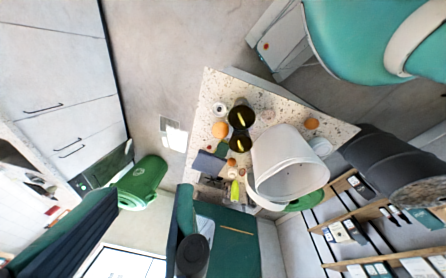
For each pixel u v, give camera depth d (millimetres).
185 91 1365
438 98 1130
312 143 512
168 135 1783
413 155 917
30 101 776
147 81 1348
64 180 1112
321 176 378
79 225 53
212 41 1072
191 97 1399
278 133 453
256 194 437
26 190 1304
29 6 661
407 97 1154
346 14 267
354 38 288
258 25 865
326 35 296
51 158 980
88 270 1713
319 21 286
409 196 933
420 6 247
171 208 2549
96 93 1146
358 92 1176
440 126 1243
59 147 1007
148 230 2163
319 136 514
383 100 1192
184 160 2077
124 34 1115
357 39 288
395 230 1305
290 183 475
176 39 1093
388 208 1309
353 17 268
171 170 2294
